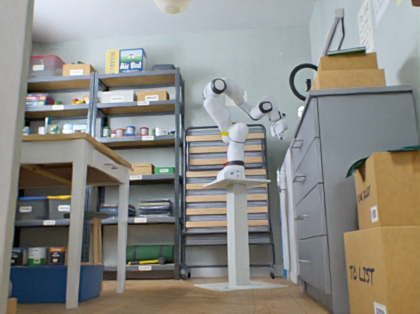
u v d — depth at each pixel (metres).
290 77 2.493
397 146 1.431
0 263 0.461
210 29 3.908
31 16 0.819
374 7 1.912
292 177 2.262
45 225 3.636
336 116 1.475
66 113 3.773
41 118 3.870
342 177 1.425
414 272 0.960
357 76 1.520
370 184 1.125
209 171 3.291
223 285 2.447
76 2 3.447
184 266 3.274
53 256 3.361
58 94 3.947
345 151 1.444
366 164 1.164
